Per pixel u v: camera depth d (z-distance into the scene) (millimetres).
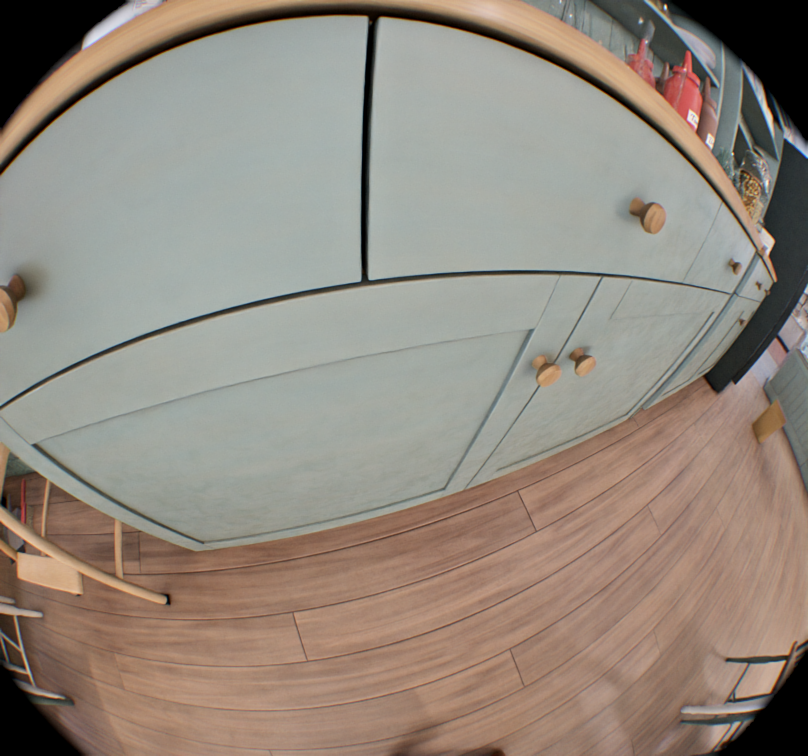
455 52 72
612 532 738
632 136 112
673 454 918
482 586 659
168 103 54
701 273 284
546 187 150
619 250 212
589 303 268
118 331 131
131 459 238
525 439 582
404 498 634
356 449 372
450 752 353
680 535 703
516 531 752
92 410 161
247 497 395
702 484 826
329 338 207
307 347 206
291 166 108
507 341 289
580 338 317
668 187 152
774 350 2240
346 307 190
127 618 444
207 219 111
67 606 354
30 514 465
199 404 219
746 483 805
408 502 647
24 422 119
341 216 139
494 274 206
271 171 106
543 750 315
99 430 188
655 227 158
